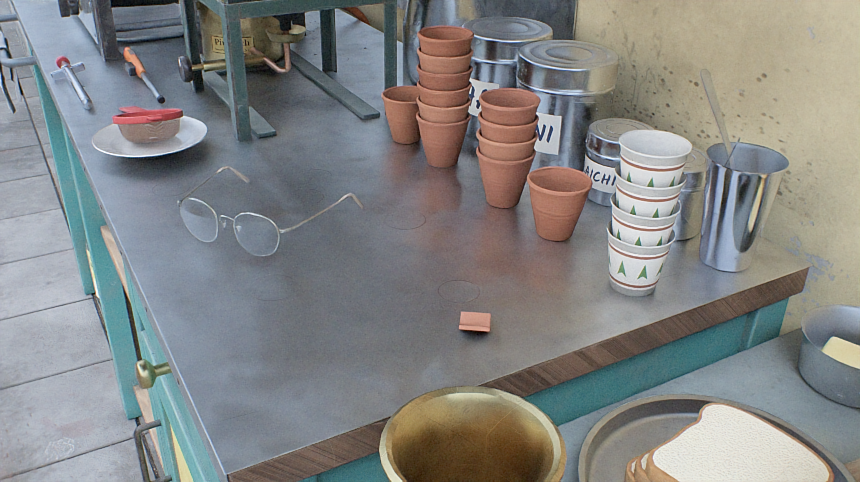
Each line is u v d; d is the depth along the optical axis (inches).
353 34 56.53
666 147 26.70
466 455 20.90
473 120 39.60
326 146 38.82
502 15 47.51
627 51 39.26
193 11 43.74
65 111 42.39
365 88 46.41
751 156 29.19
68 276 88.77
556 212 30.05
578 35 42.19
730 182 27.39
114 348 65.19
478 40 37.56
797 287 30.06
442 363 24.32
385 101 38.21
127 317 64.56
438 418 20.36
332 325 25.93
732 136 34.77
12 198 105.31
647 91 38.68
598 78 33.83
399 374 23.82
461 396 20.43
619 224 26.67
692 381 27.49
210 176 32.62
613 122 33.98
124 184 34.77
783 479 21.29
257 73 48.51
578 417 25.85
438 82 34.45
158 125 39.26
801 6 30.44
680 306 27.24
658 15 36.94
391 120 38.65
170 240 30.57
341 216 32.52
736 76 33.86
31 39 54.23
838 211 31.05
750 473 21.46
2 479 62.97
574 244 30.85
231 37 36.75
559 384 26.89
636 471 22.37
